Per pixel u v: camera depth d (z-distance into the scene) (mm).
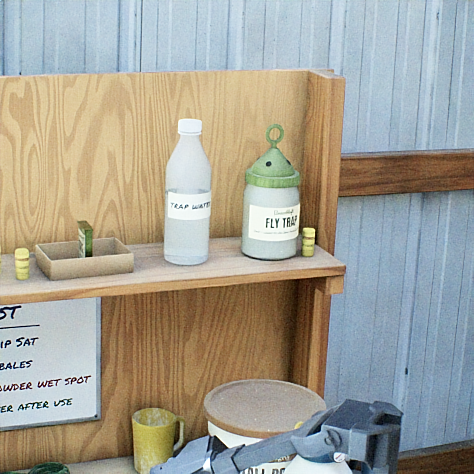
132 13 2224
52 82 1994
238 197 2196
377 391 2699
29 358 2123
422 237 2616
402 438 2768
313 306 2226
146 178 2114
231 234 2213
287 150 2205
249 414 2047
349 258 2562
